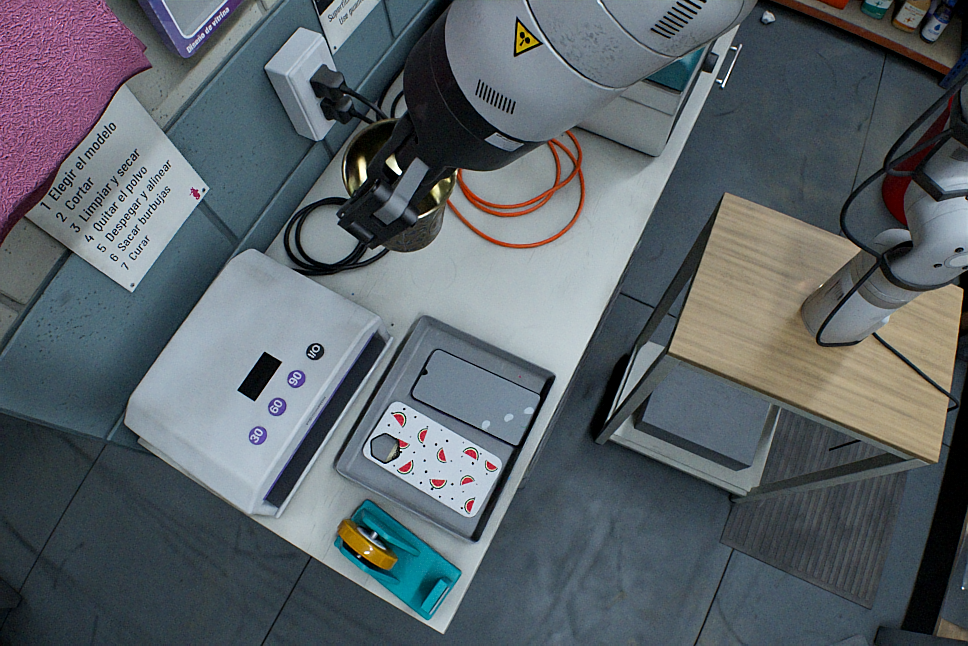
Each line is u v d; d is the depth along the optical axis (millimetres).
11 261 435
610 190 781
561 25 179
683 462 1431
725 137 1955
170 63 498
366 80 809
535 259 748
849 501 1520
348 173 359
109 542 1548
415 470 643
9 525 1567
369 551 539
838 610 1426
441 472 641
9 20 214
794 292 846
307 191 800
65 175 447
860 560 1463
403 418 664
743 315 836
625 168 792
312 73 634
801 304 839
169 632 1461
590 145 808
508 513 1549
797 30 2137
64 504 1588
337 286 744
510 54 197
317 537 636
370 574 563
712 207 1858
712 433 1353
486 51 203
